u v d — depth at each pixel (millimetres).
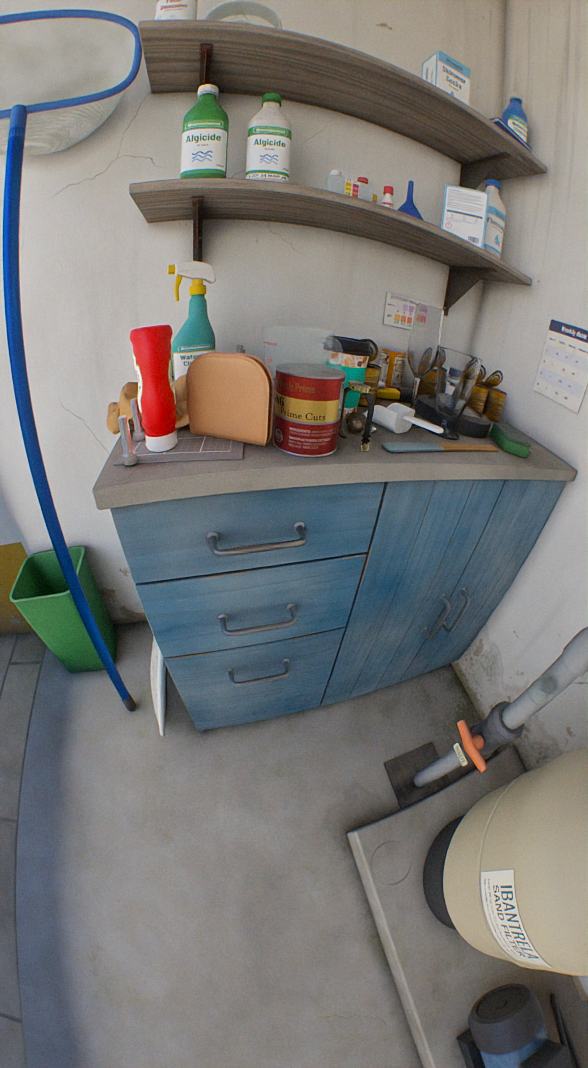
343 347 451
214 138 285
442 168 436
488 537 606
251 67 203
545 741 643
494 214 423
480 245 450
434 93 206
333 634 661
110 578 1033
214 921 484
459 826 475
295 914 514
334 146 400
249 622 562
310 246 571
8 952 242
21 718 805
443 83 205
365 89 244
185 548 426
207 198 363
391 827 627
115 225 430
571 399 520
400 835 608
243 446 413
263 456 391
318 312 685
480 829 394
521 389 670
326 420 371
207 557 446
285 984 361
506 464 470
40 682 927
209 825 690
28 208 319
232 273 580
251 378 350
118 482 332
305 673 745
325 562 514
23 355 383
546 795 300
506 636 839
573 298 419
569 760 328
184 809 715
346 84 238
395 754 870
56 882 458
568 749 556
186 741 875
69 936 353
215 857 622
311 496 427
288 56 176
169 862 592
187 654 579
